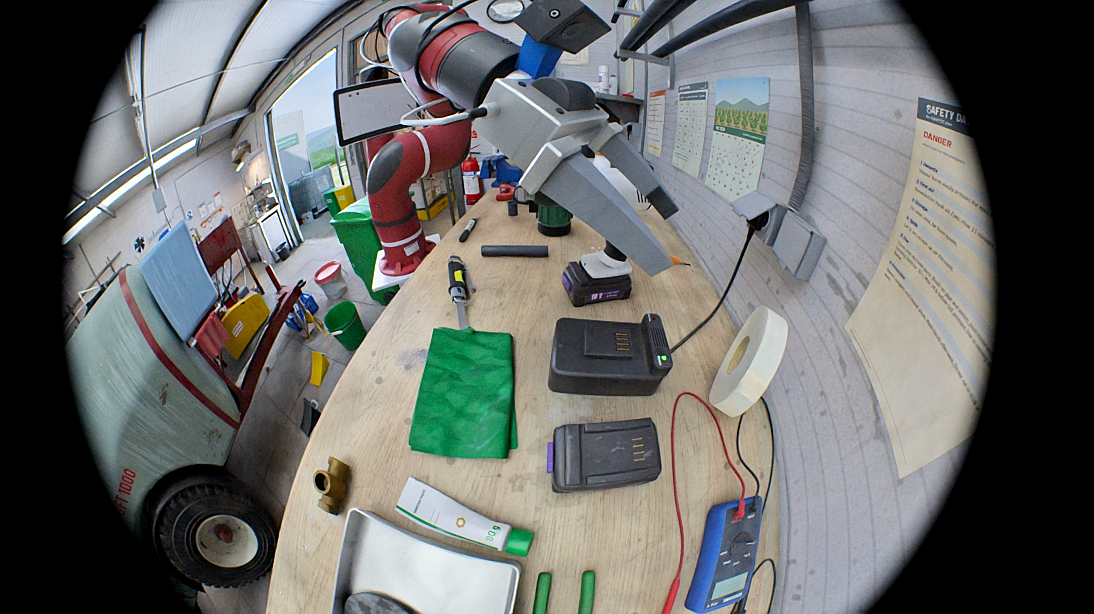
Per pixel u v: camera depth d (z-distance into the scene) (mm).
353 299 1799
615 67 1192
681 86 465
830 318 119
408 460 213
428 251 708
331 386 1126
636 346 289
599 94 876
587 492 191
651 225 692
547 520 167
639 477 163
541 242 597
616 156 205
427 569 101
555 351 291
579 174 123
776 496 94
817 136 90
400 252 634
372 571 74
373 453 211
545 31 92
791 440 131
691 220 573
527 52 123
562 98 129
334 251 2569
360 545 100
